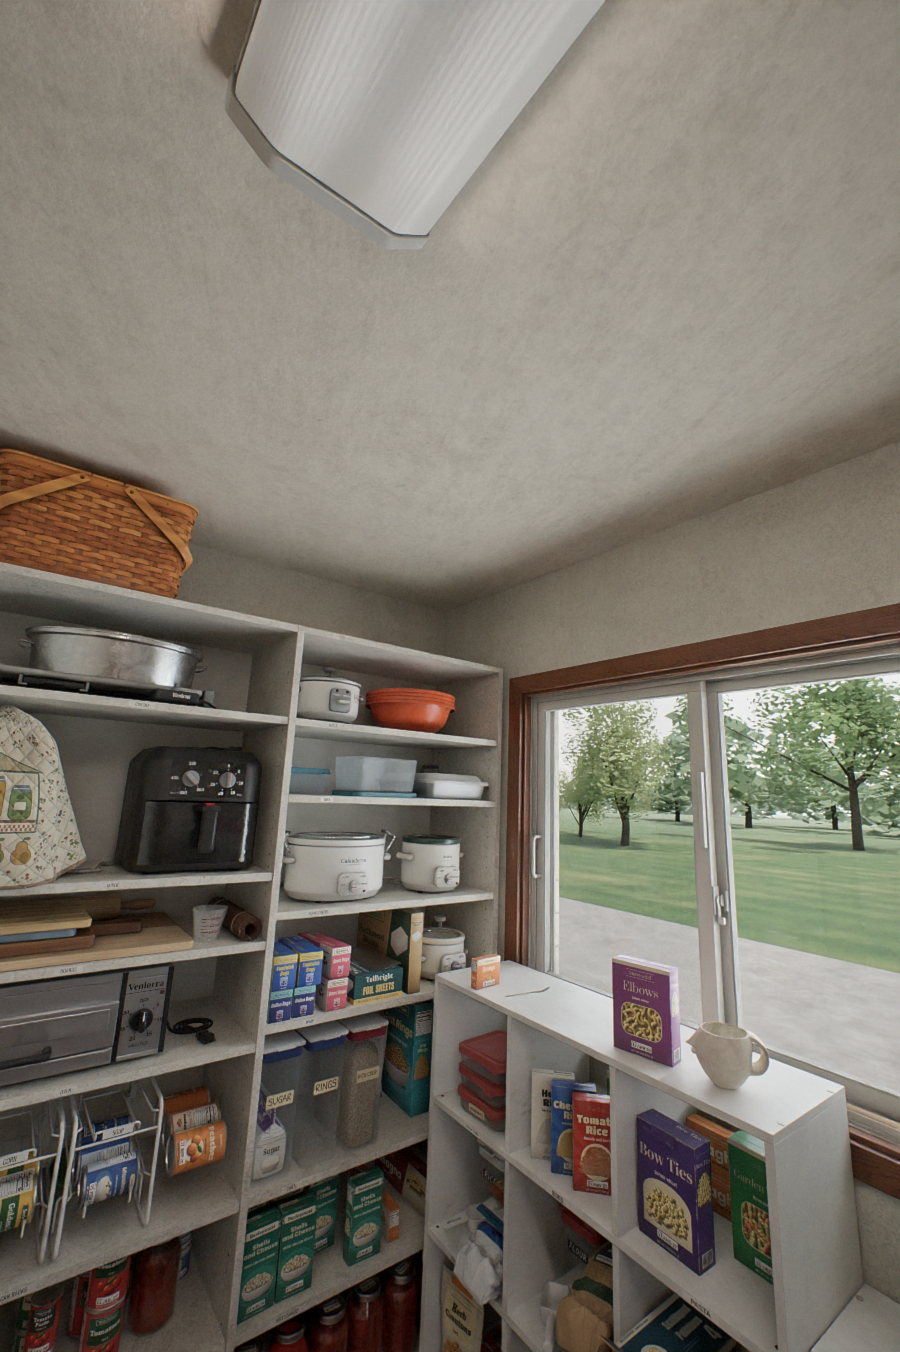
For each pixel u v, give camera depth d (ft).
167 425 3.969
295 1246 4.476
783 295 2.762
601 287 2.759
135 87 2.037
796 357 3.141
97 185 2.379
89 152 2.255
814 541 4.145
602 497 4.686
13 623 4.892
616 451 4.058
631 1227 3.557
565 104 2.035
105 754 5.157
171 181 2.352
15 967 3.656
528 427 3.832
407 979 5.353
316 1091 4.717
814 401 3.476
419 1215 5.304
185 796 4.490
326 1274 4.621
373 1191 4.905
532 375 3.356
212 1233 4.514
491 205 2.395
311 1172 4.563
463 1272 4.296
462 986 4.952
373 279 2.766
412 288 2.807
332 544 5.806
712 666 4.617
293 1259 4.454
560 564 6.075
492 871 6.090
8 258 2.733
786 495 4.360
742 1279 3.218
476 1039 5.094
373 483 4.614
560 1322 3.656
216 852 4.568
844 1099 3.425
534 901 5.886
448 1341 4.545
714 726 4.791
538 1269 4.255
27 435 4.153
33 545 4.081
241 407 3.748
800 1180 3.006
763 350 3.102
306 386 3.526
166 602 4.497
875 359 3.132
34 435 4.150
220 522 5.417
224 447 4.202
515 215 2.433
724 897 4.480
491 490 4.648
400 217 2.218
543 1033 4.613
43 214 2.512
